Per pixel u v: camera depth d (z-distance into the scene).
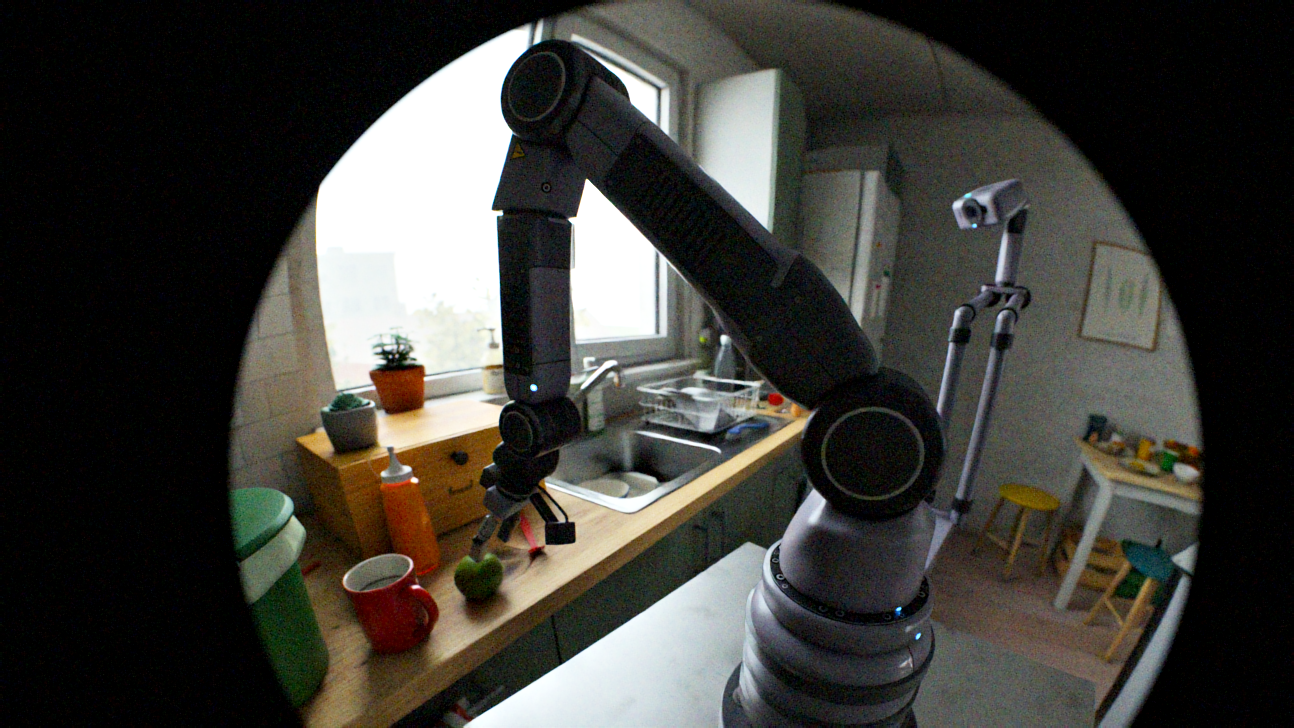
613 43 1.109
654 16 1.168
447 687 0.503
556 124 0.273
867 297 1.688
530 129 0.278
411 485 0.565
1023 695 0.477
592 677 0.503
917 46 1.397
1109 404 2.068
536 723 0.437
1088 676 1.504
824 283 0.262
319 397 0.741
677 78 1.386
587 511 0.813
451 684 0.508
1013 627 1.811
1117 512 2.186
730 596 0.659
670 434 1.323
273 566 0.326
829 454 0.278
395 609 0.437
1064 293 2.030
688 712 0.463
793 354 0.276
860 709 0.311
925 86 1.765
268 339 0.622
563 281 0.364
